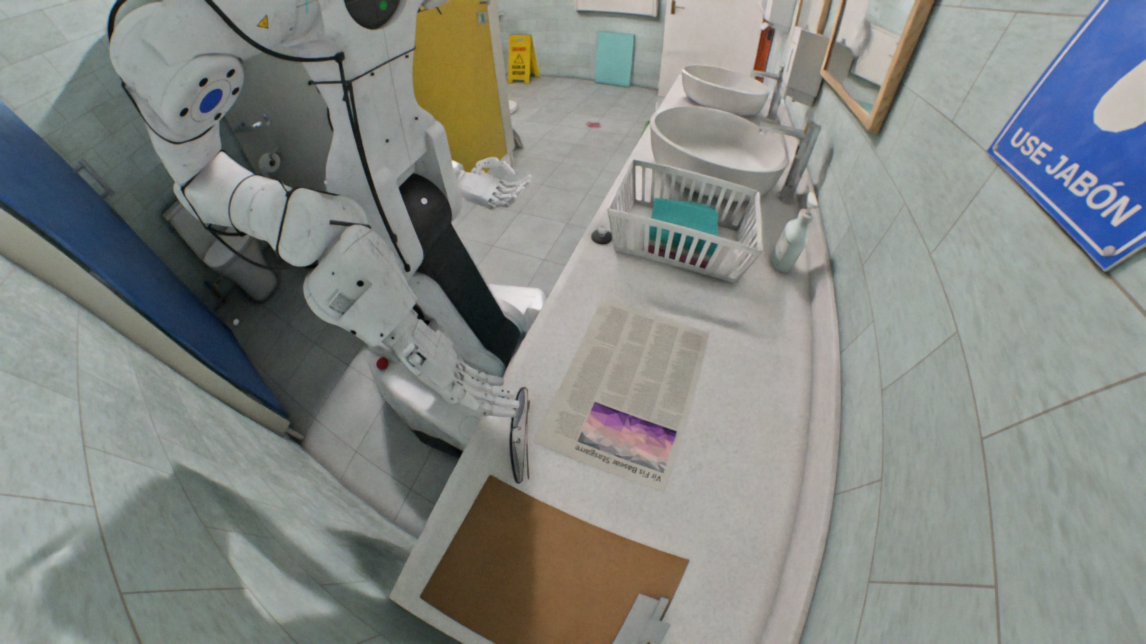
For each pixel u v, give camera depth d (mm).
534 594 373
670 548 406
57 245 332
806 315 625
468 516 438
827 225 653
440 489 1098
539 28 3053
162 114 133
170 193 1078
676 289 671
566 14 2826
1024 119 116
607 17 2728
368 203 449
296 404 1269
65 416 140
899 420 279
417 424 993
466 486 467
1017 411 119
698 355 584
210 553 204
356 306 323
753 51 2263
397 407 1012
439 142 527
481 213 1957
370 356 987
